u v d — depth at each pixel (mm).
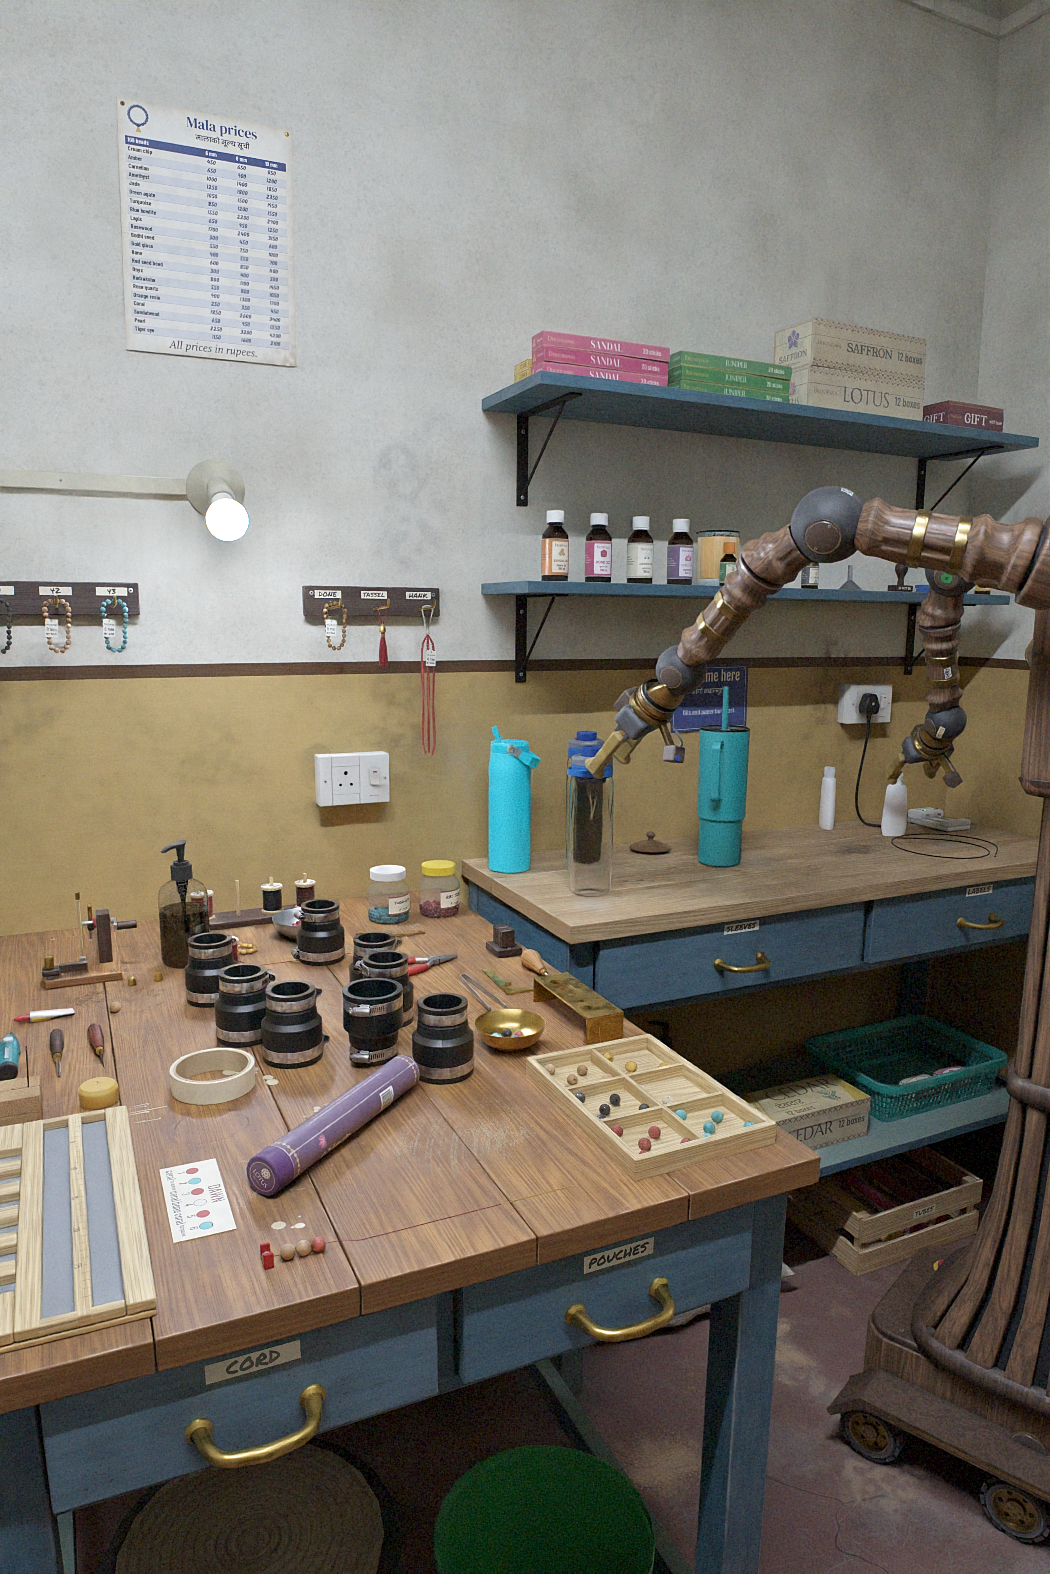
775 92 1898
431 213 1661
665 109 1807
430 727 1816
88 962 1414
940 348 2176
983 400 2230
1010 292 2143
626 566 1932
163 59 1454
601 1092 1056
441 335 1704
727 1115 1012
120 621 1564
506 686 1866
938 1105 2068
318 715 1724
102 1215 826
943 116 2077
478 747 1863
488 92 1666
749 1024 2263
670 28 1785
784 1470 1526
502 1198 872
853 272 2044
